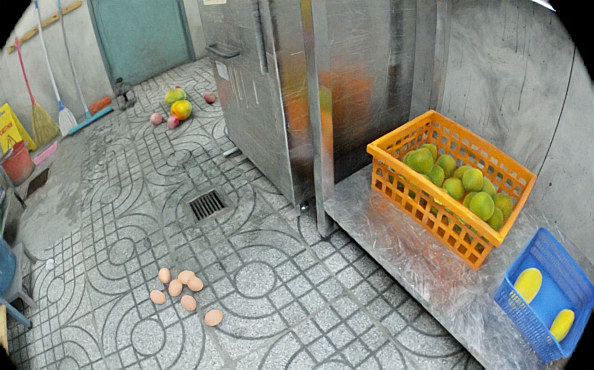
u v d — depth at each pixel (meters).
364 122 0.932
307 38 0.535
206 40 0.917
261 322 0.800
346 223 0.780
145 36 2.126
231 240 1.020
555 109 0.554
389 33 0.764
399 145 0.830
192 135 1.537
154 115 1.652
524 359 0.419
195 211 1.231
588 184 0.513
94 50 1.874
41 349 0.686
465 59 0.786
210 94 1.744
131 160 1.456
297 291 0.861
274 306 0.833
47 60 1.520
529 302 0.492
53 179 1.477
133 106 1.998
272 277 0.903
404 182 0.722
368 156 1.050
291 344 0.744
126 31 1.985
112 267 0.970
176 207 1.162
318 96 0.613
